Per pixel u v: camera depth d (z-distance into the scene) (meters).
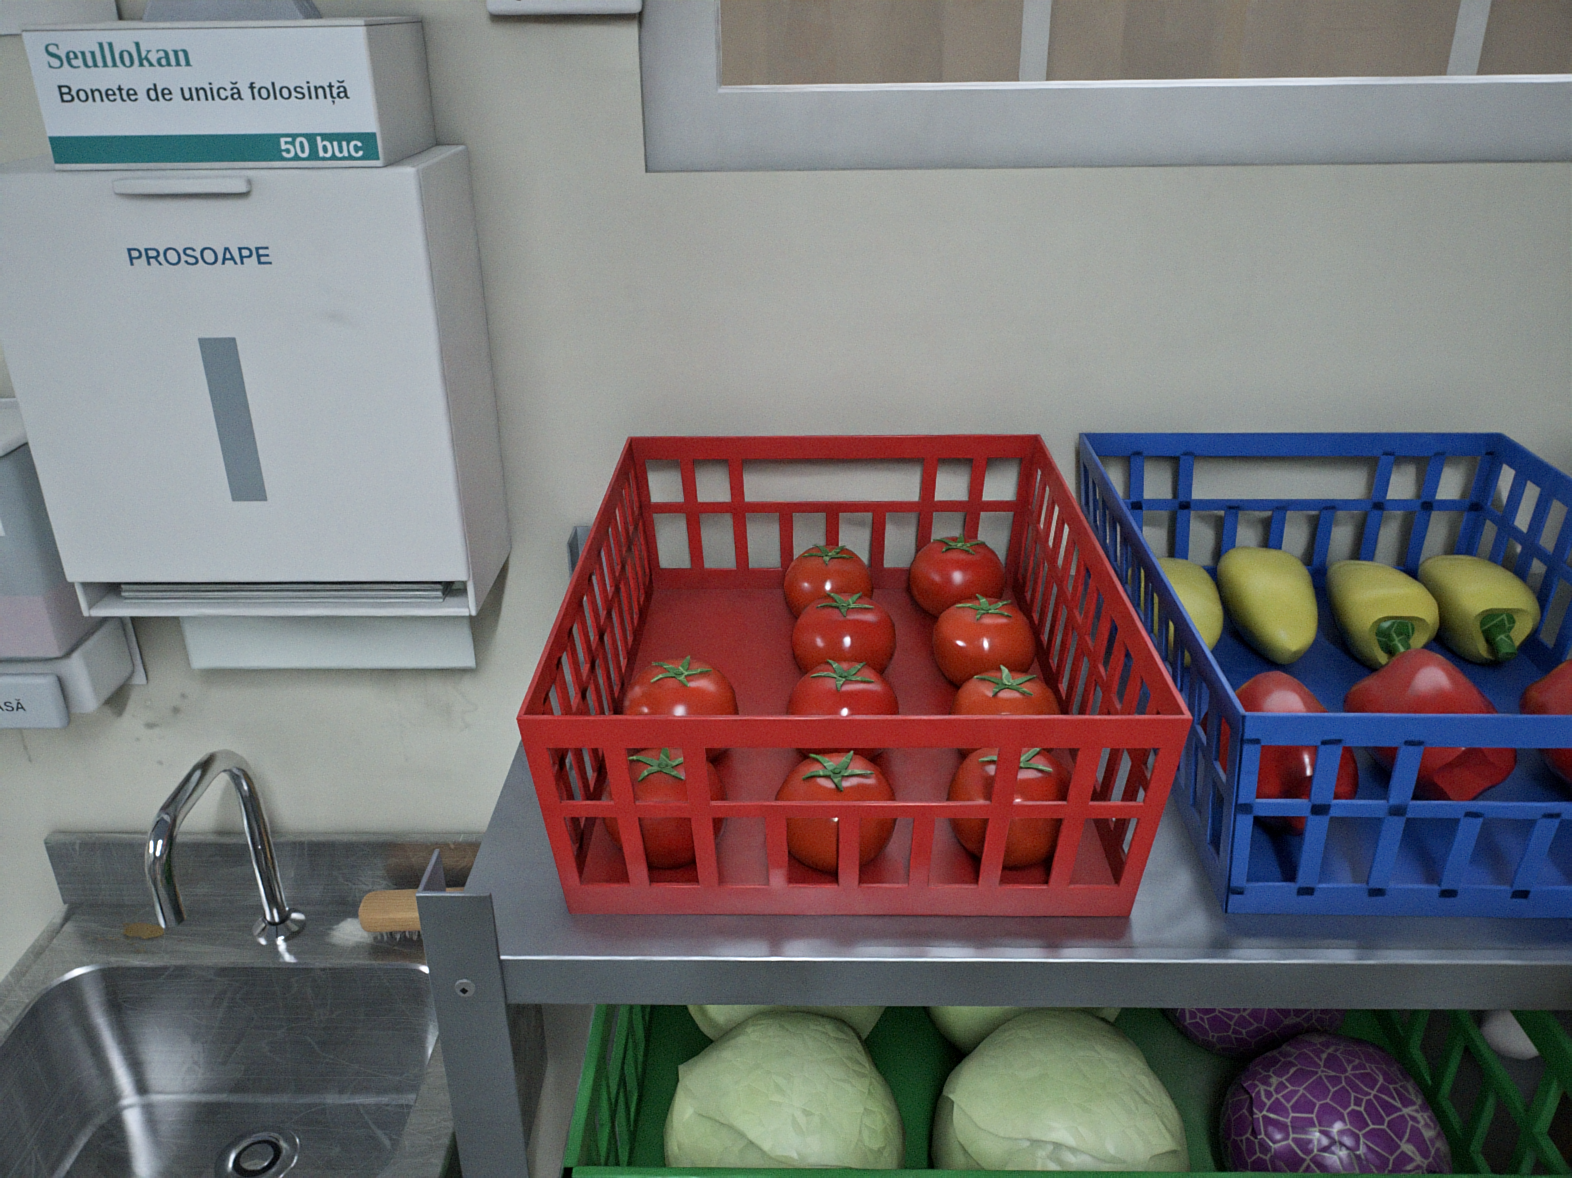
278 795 1.103
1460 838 0.591
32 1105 1.023
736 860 0.660
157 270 0.779
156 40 0.726
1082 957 0.595
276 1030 1.092
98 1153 1.067
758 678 0.835
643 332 0.920
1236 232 0.880
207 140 0.749
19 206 0.764
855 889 0.615
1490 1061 0.846
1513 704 0.792
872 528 0.942
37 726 0.957
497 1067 0.625
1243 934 0.607
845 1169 0.692
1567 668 0.703
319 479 0.836
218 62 0.730
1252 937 0.605
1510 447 0.889
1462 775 0.664
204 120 0.744
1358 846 0.663
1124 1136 0.757
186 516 0.849
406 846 1.104
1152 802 0.582
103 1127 1.091
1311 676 0.828
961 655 0.793
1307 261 0.887
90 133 0.749
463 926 0.588
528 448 0.960
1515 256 0.883
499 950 0.604
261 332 0.794
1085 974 0.597
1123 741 0.565
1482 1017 0.994
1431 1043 0.994
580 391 0.940
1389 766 0.686
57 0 0.831
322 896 1.129
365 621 0.973
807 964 0.598
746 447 0.924
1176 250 0.886
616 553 0.834
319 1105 1.110
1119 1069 0.790
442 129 0.863
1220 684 0.589
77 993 1.066
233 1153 1.064
